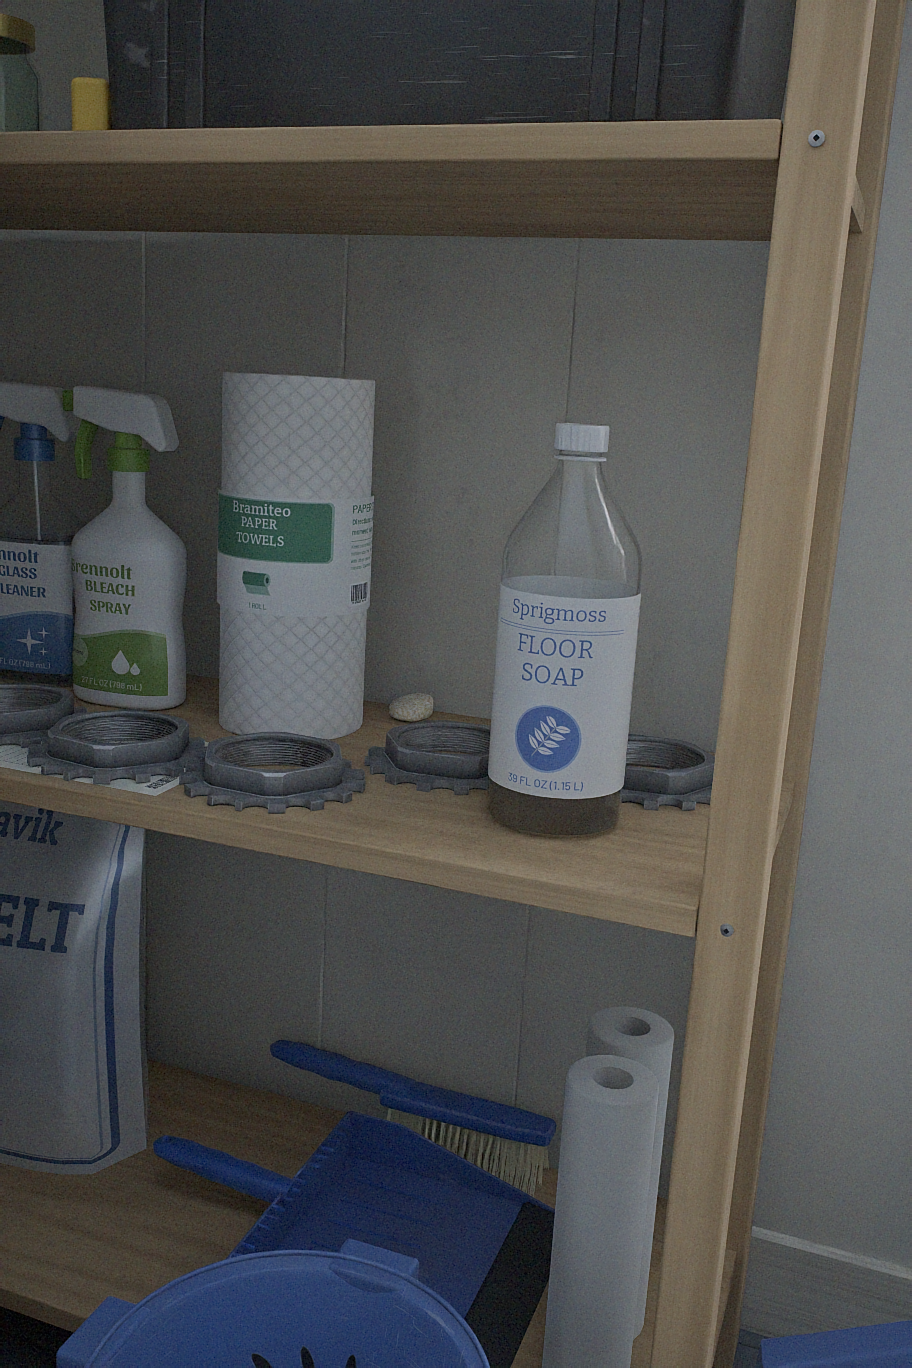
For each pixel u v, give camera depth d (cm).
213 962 126.6
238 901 124.1
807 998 105.6
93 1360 67.8
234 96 74.6
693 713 104.2
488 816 83.7
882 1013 103.6
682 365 99.0
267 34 73.0
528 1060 116.1
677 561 102.2
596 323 100.7
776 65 76.0
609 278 99.7
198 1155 104.3
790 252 62.1
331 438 93.3
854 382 88.7
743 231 88.3
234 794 83.1
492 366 104.4
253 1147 115.4
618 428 101.7
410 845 77.6
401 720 105.6
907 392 93.7
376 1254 77.5
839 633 98.8
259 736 91.2
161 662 103.6
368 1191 109.5
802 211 61.6
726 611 101.6
